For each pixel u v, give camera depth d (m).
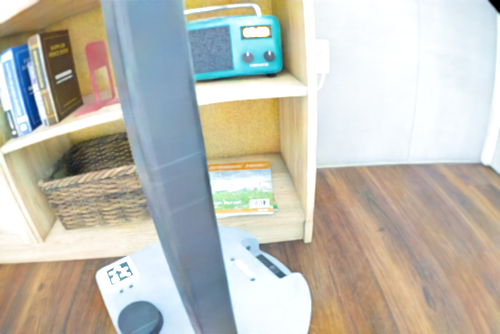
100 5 0.644
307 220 0.722
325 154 1.041
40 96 0.520
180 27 0.124
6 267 0.782
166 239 0.193
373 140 1.006
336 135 0.994
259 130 0.959
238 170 0.904
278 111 0.919
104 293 0.483
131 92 0.131
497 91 0.801
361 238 0.757
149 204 0.194
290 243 0.772
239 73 0.608
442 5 0.638
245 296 0.454
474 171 0.992
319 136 0.996
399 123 0.960
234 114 0.920
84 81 0.798
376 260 0.688
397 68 0.827
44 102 0.529
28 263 0.792
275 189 0.823
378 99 0.905
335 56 0.815
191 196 0.181
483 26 0.647
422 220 0.784
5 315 0.618
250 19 0.526
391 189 0.926
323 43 0.784
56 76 0.536
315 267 0.696
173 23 0.121
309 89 0.524
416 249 0.696
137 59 0.121
